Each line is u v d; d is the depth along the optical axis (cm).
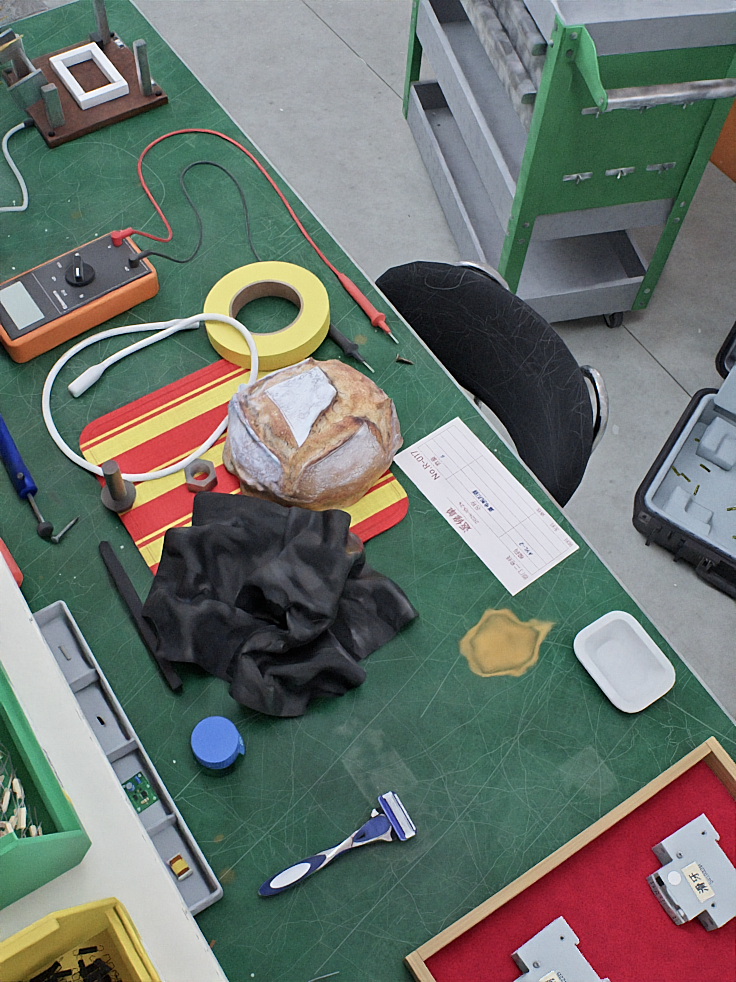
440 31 200.2
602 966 78.4
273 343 105.4
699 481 194.0
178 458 101.1
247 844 82.8
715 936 79.9
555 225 180.4
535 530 99.1
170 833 82.5
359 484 96.9
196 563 91.2
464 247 209.7
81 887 45.1
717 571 182.1
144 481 99.5
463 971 77.8
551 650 92.8
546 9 146.7
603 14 152.9
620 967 78.4
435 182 221.3
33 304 106.1
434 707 89.6
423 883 81.8
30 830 45.2
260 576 88.8
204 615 87.9
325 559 88.1
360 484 96.9
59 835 41.1
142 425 102.9
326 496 95.9
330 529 89.4
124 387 105.6
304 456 94.6
